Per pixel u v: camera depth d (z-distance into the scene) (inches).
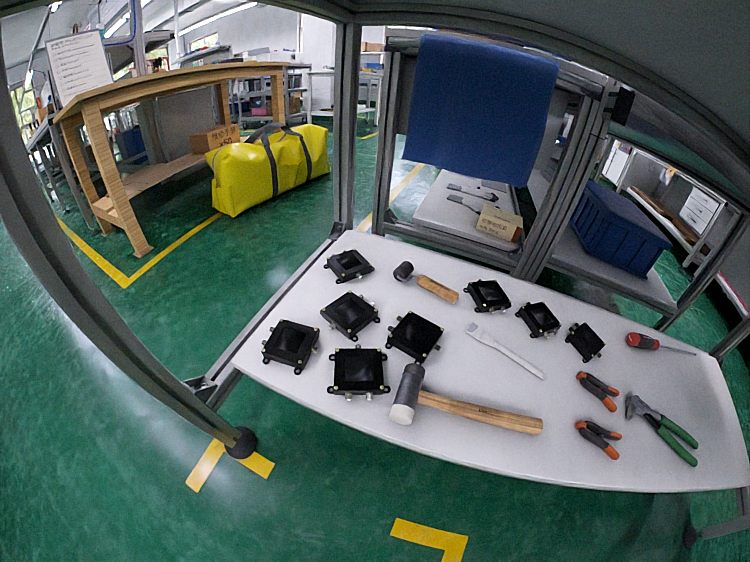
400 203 53.89
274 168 47.04
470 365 15.95
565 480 10.20
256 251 38.60
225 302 30.58
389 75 20.47
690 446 9.57
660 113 10.88
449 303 19.87
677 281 46.42
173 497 13.90
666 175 82.40
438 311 19.19
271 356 14.74
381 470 18.79
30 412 12.67
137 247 34.71
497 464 11.32
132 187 39.16
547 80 13.47
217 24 180.54
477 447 12.07
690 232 54.59
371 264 22.57
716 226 37.72
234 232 42.26
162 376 9.64
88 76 20.56
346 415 13.15
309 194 54.52
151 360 8.91
